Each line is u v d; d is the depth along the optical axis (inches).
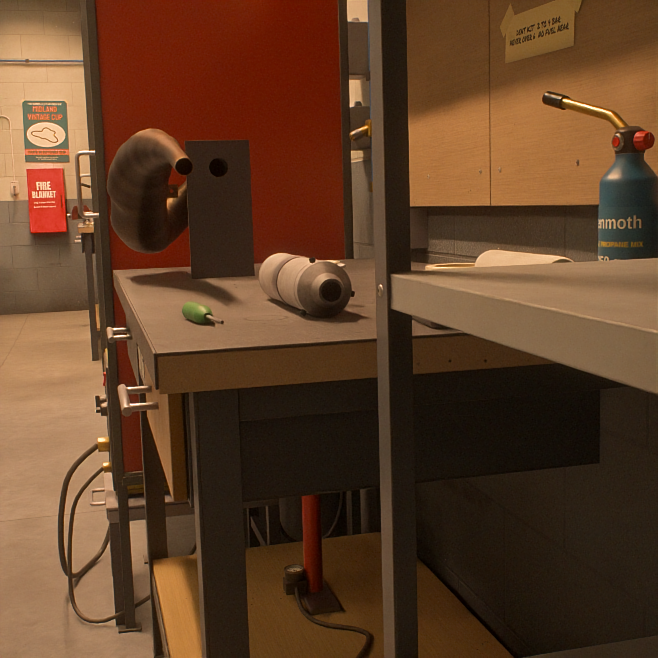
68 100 363.20
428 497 83.45
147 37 82.91
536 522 62.93
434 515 82.23
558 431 43.25
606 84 48.77
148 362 37.98
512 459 42.82
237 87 85.43
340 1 86.63
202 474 36.80
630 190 41.20
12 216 363.13
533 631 64.43
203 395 36.43
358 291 55.83
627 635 52.73
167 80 83.79
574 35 51.57
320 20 86.61
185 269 79.81
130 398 86.38
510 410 42.50
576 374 40.65
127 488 87.86
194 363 35.00
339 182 88.92
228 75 85.09
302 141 87.55
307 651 66.06
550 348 21.80
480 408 42.10
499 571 69.37
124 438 86.68
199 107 84.78
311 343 36.06
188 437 38.88
